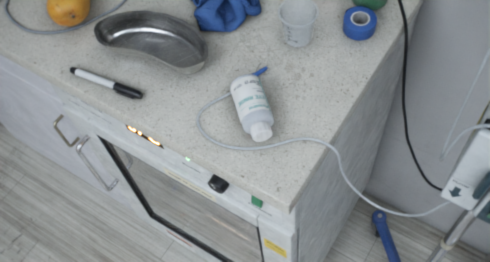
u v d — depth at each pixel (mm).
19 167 1841
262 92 781
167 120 813
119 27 900
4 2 967
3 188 1803
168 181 1099
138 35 904
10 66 1077
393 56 958
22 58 896
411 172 1461
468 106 1120
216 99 822
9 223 1735
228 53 873
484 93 1063
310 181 783
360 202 1696
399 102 1243
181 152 808
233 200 938
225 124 802
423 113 1225
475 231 1520
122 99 838
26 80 1094
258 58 864
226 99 826
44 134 1448
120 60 880
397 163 1465
